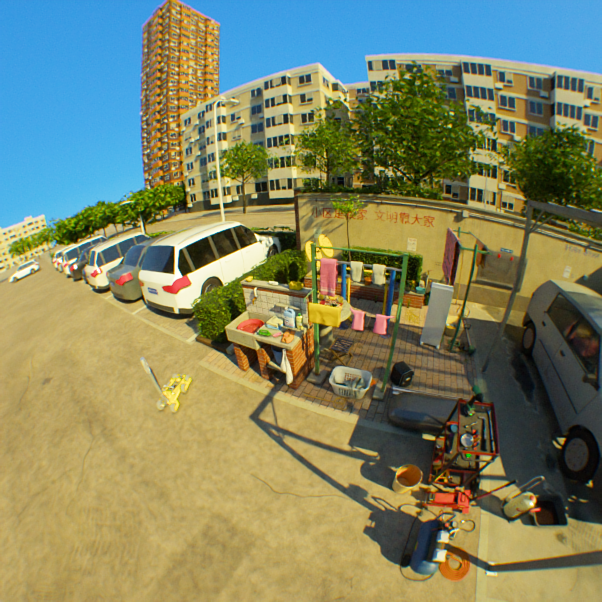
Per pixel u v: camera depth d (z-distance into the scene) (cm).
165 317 496.6
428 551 87.3
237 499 168.5
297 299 294.5
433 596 66.5
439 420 207.3
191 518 141.3
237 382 321.6
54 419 201.0
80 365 326.6
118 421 234.1
